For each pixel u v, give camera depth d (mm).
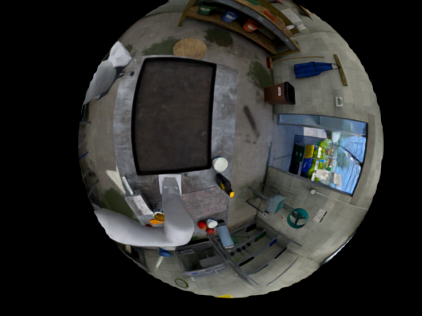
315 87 1208
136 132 330
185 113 452
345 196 696
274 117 2145
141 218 344
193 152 506
